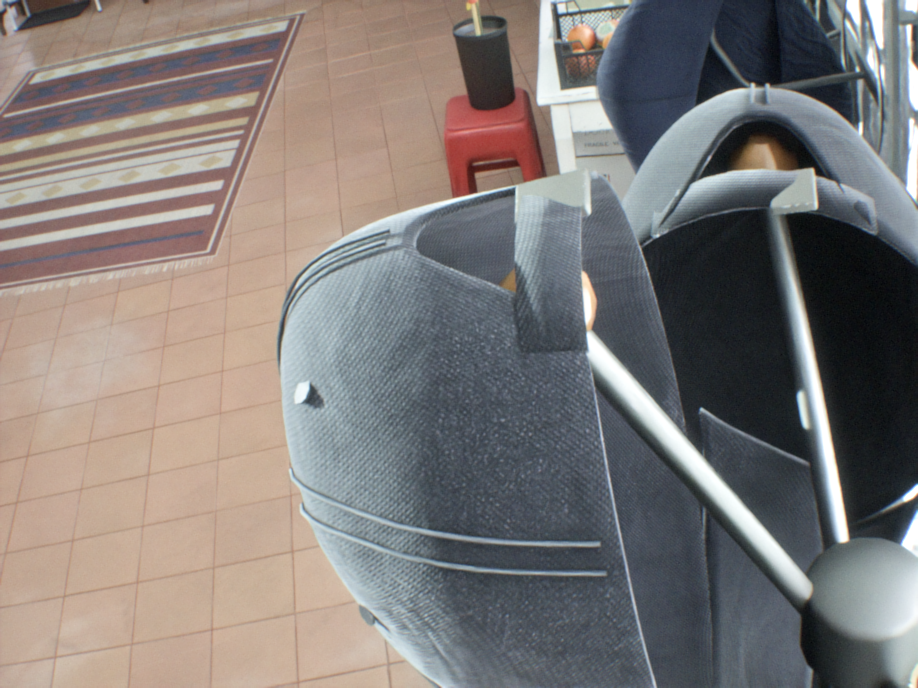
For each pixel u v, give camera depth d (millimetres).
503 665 295
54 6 6966
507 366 276
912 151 931
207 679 2479
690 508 435
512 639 287
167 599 2698
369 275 301
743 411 538
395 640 324
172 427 3234
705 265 522
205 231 4109
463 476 281
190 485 3019
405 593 299
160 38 5952
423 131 4423
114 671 2539
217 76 5310
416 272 294
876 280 495
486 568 281
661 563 431
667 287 523
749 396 538
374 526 299
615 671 284
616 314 415
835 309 515
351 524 305
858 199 387
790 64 989
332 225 3972
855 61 1008
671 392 430
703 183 399
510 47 4939
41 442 3291
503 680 303
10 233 4432
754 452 428
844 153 400
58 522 2992
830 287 511
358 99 4782
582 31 3063
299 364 313
